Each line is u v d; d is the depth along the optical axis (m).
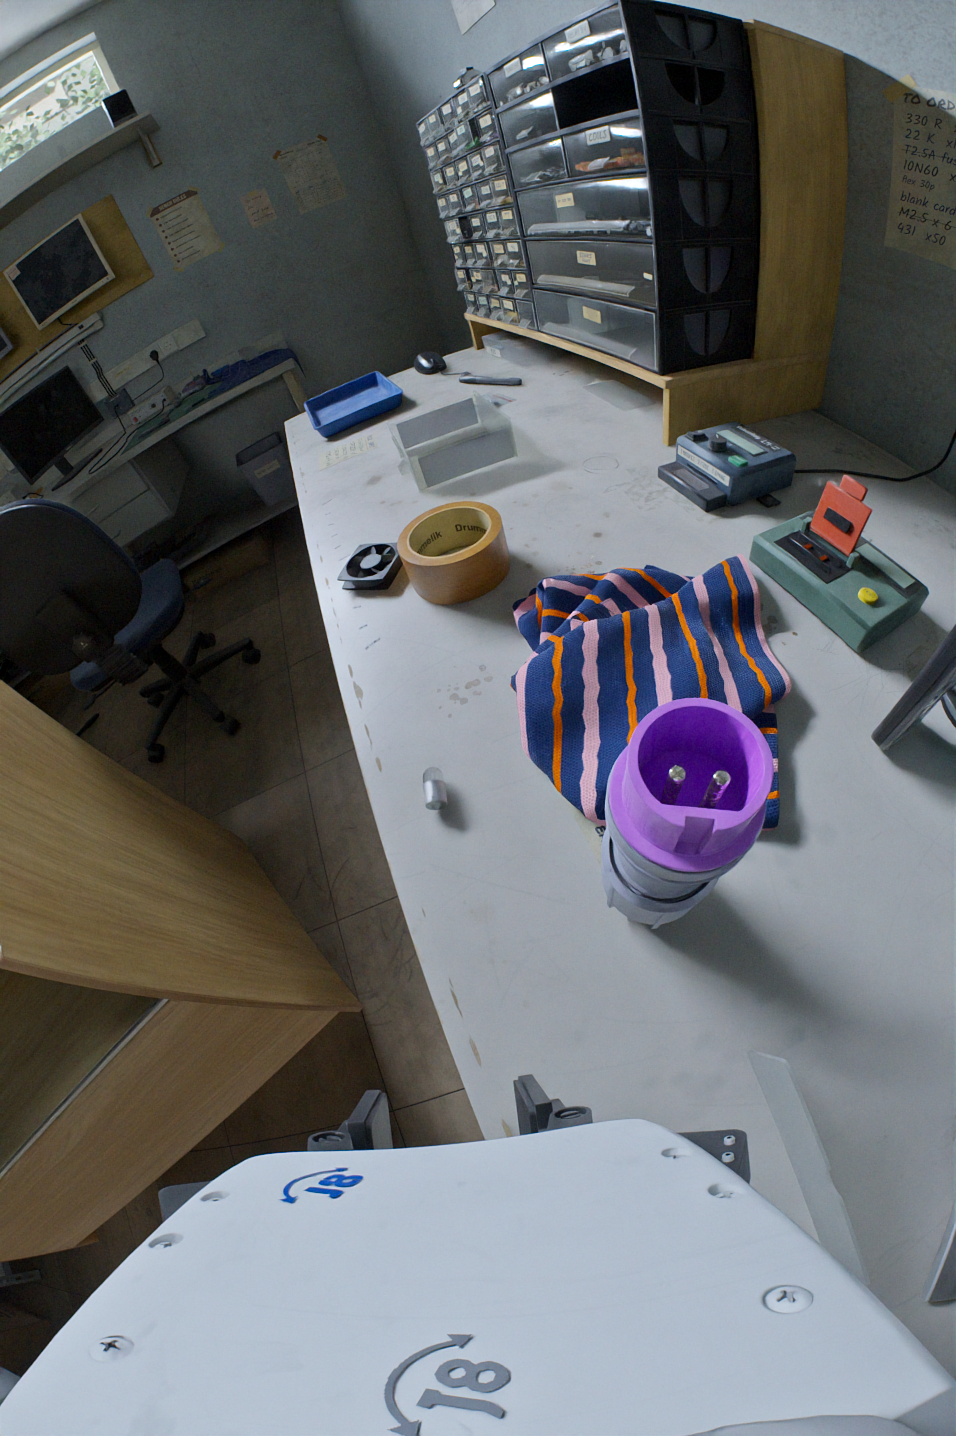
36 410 1.167
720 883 0.261
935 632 0.304
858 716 0.289
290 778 1.325
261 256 1.323
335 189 1.195
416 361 0.860
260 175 1.048
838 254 0.328
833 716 0.295
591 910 0.272
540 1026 0.243
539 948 0.267
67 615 0.899
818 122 0.188
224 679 1.636
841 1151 0.162
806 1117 0.142
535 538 0.464
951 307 0.256
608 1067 0.223
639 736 0.145
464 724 0.364
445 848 0.315
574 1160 0.066
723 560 0.395
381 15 0.469
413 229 1.405
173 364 1.525
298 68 0.711
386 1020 0.925
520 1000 0.254
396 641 0.429
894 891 0.226
